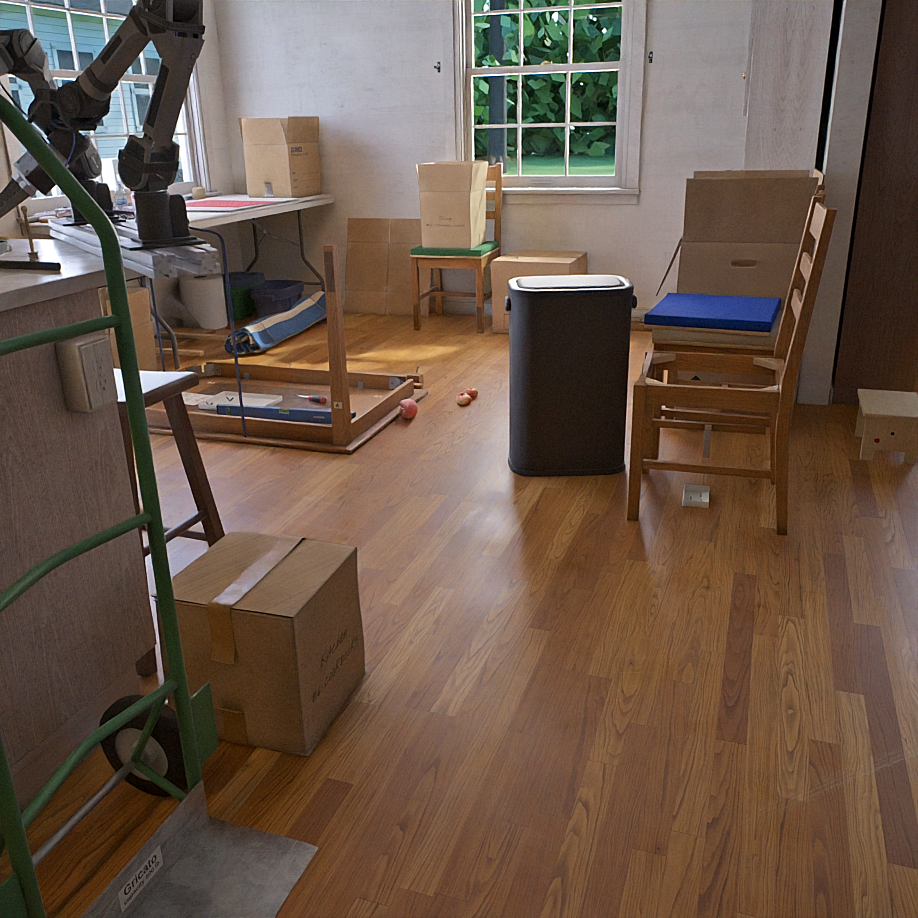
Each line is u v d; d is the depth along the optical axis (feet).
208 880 4.655
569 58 16.343
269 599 5.396
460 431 11.409
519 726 5.815
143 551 6.296
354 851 4.845
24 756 5.107
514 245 17.594
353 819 5.069
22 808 5.132
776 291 10.682
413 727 5.830
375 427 11.416
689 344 9.630
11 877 3.704
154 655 6.451
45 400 4.995
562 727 5.795
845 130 10.881
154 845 4.562
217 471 10.274
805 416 11.656
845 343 11.821
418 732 5.781
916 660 6.411
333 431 10.755
